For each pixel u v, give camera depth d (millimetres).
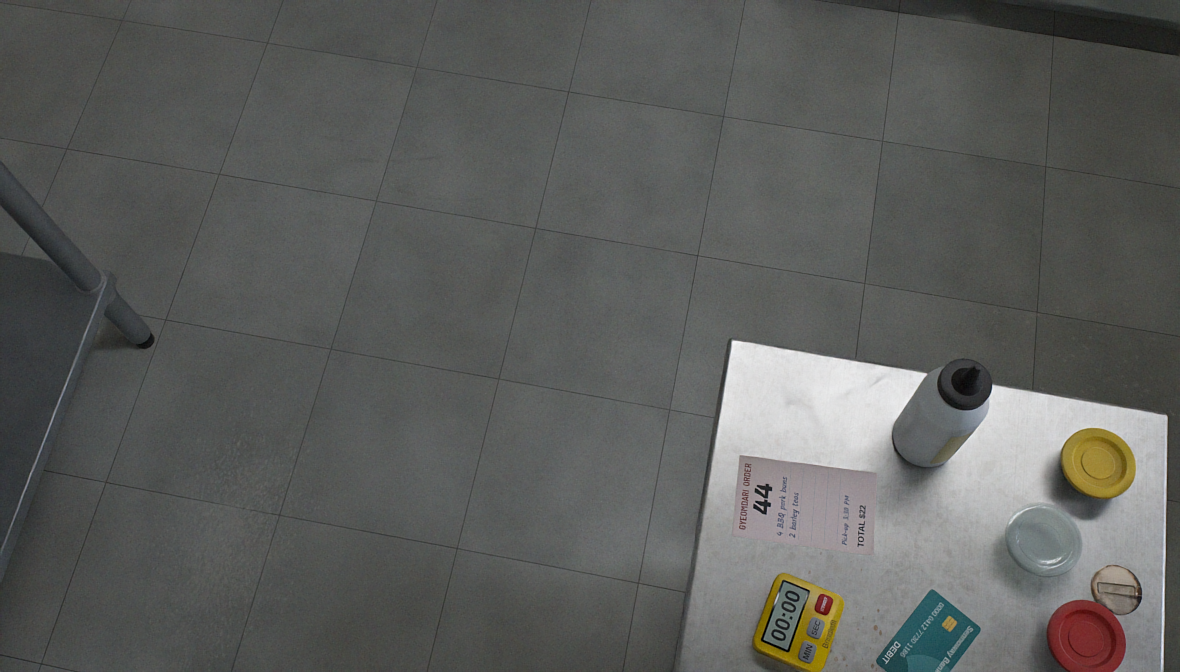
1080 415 1129
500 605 1926
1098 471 1077
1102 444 1088
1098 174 2231
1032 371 2079
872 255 2168
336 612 1923
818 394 1137
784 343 2101
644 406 2056
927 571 1072
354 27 2368
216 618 1920
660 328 2113
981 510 1093
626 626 1912
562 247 2177
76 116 2290
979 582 1068
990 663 1041
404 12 2382
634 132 2272
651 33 2360
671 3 2388
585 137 2268
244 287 2148
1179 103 2292
